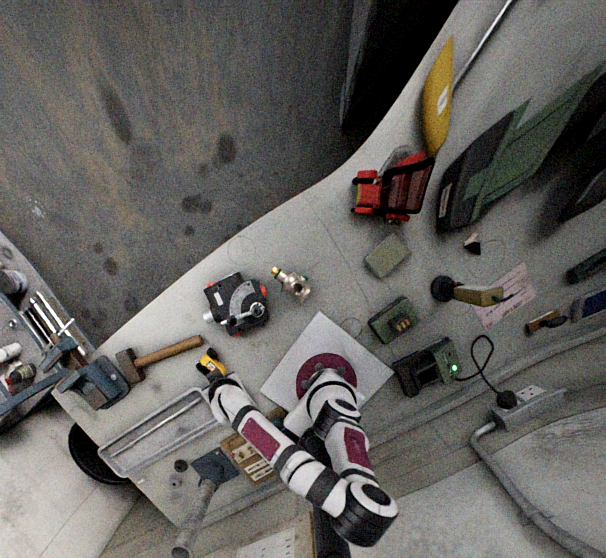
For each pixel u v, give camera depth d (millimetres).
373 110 1282
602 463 531
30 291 1648
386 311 813
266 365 954
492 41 645
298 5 1241
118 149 1410
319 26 1245
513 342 836
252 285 805
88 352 1801
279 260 820
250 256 822
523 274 758
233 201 1474
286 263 822
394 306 803
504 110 665
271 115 1304
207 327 919
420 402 960
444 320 841
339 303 855
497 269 757
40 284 1626
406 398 959
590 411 618
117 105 1365
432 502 699
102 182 1469
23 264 1580
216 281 859
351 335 890
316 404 742
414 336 873
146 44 1307
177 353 938
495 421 760
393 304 809
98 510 1798
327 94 1276
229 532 1099
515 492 548
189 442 1109
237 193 1452
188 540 812
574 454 559
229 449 1089
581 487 511
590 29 653
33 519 1430
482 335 837
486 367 884
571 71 661
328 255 802
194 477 1179
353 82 1120
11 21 1372
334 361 868
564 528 475
